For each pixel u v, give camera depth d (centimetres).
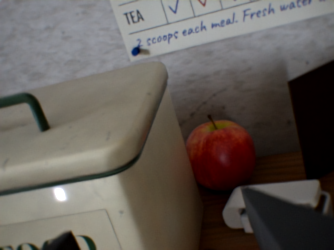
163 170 41.1
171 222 40.4
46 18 61.1
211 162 52.9
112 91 43.7
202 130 54.9
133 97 40.7
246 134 54.6
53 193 35.6
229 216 49.2
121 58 61.6
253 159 54.6
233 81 60.3
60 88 49.3
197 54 59.6
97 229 36.4
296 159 58.4
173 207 41.8
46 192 35.6
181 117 63.8
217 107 62.2
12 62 64.7
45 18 61.1
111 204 35.3
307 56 57.2
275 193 47.7
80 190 35.1
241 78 59.9
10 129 42.2
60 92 48.1
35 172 34.5
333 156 53.7
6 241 38.1
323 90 50.7
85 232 36.7
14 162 35.3
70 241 10.2
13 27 62.5
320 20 55.2
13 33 62.9
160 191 39.0
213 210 53.8
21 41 63.1
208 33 57.9
